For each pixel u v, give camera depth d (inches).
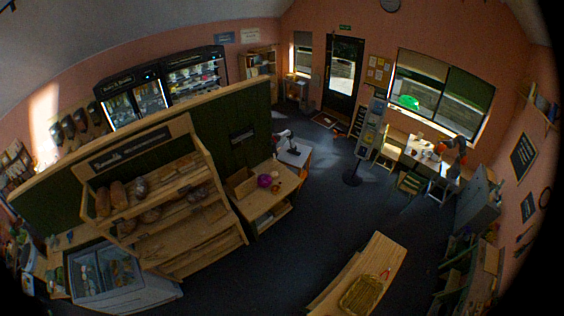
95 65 80.00
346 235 70.84
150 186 40.30
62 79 61.87
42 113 52.22
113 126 89.02
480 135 52.41
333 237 71.43
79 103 77.74
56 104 62.07
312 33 151.30
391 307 28.71
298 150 92.34
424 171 89.02
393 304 29.64
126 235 33.74
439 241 45.67
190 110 49.11
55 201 21.18
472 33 41.19
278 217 78.43
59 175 22.95
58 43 42.50
